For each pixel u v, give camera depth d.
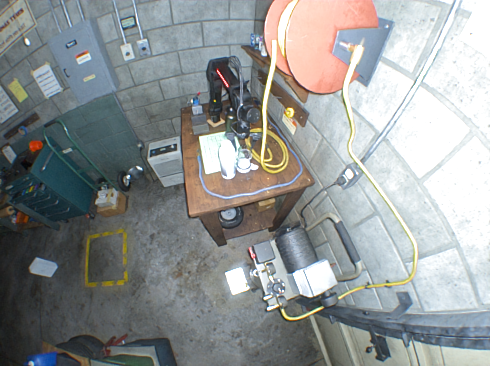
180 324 1.012
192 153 0.883
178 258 1.352
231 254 1.401
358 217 0.562
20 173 0.676
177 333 0.962
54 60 0.562
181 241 1.448
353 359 0.487
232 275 1.289
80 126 1.072
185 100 1.320
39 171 0.776
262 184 0.776
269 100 1.117
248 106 0.600
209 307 1.121
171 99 1.268
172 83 1.150
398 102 0.306
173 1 0.646
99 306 0.972
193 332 0.983
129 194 1.714
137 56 0.868
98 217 1.510
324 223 0.812
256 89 1.287
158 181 1.835
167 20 0.742
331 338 0.766
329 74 0.346
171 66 1.032
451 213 0.211
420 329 0.184
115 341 0.739
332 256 0.773
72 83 0.701
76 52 0.567
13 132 0.665
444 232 0.229
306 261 0.568
